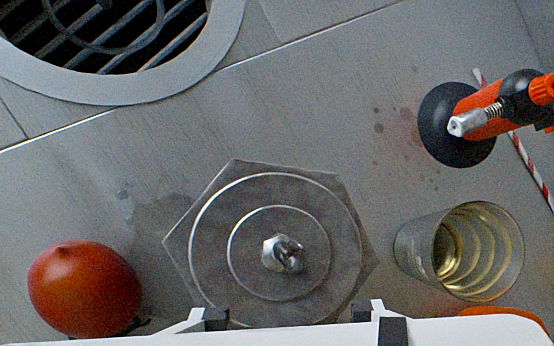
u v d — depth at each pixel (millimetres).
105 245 371
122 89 405
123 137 409
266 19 448
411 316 512
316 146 469
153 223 419
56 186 393
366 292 493
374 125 490
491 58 537
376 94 489
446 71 517
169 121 421
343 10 474
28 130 385
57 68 388
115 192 408
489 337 234
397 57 496
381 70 490
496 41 538
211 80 433
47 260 343
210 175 435
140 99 411
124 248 412
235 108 441
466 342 228
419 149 509
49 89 387
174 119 423
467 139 494
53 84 388
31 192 387
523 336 237
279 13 452
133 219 413
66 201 396
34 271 344
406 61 500
